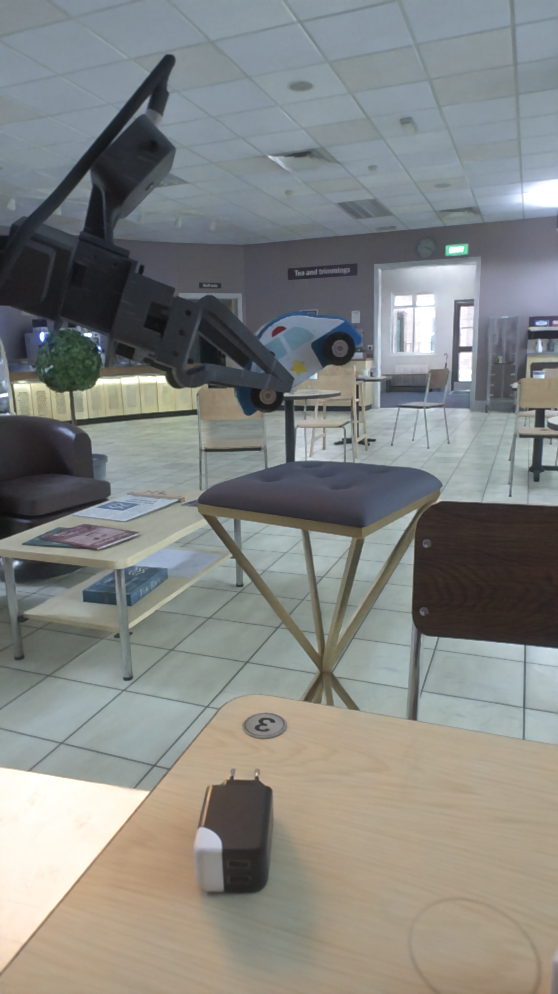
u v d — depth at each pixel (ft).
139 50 13.677
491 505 2.999
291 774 1.571
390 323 51.825
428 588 3.087
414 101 16.897
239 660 7.317
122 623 6.775
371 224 33.352
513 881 1.240
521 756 1.617
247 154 21.043
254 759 1.632
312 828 1.391
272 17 12.463
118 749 5.720
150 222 31.432
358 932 1.140
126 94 15.956
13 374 28.898
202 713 6.258
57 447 11.312
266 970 1.075
